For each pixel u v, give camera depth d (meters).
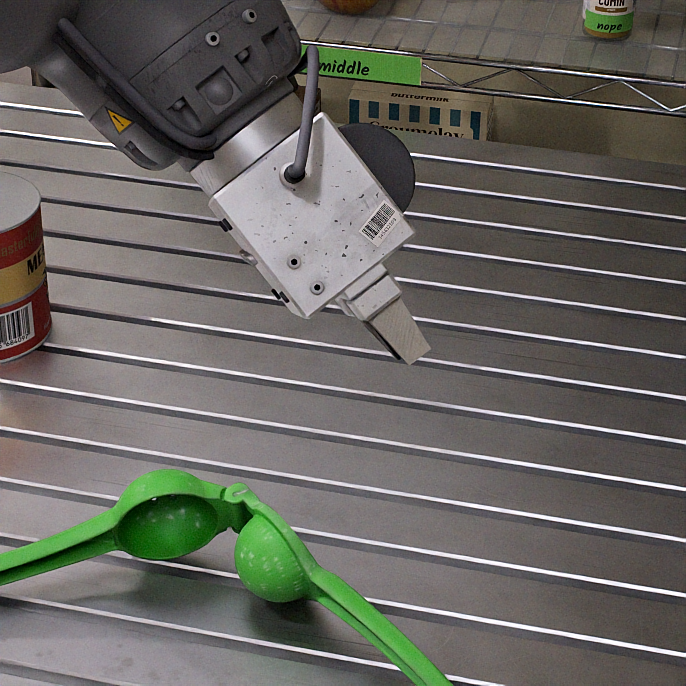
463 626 0.985
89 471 1.088
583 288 1.278
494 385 1.172
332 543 1.042
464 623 0.984
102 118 0.780
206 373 1.188
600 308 1.258
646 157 1.920
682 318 1.247
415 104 1.824
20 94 1.543
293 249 0.771
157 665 0.945
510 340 1.219
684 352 1.209
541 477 1.088
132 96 0.751
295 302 0.773
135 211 1.373
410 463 1.099
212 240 1.331
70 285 1.273
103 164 1.433
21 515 1.051
